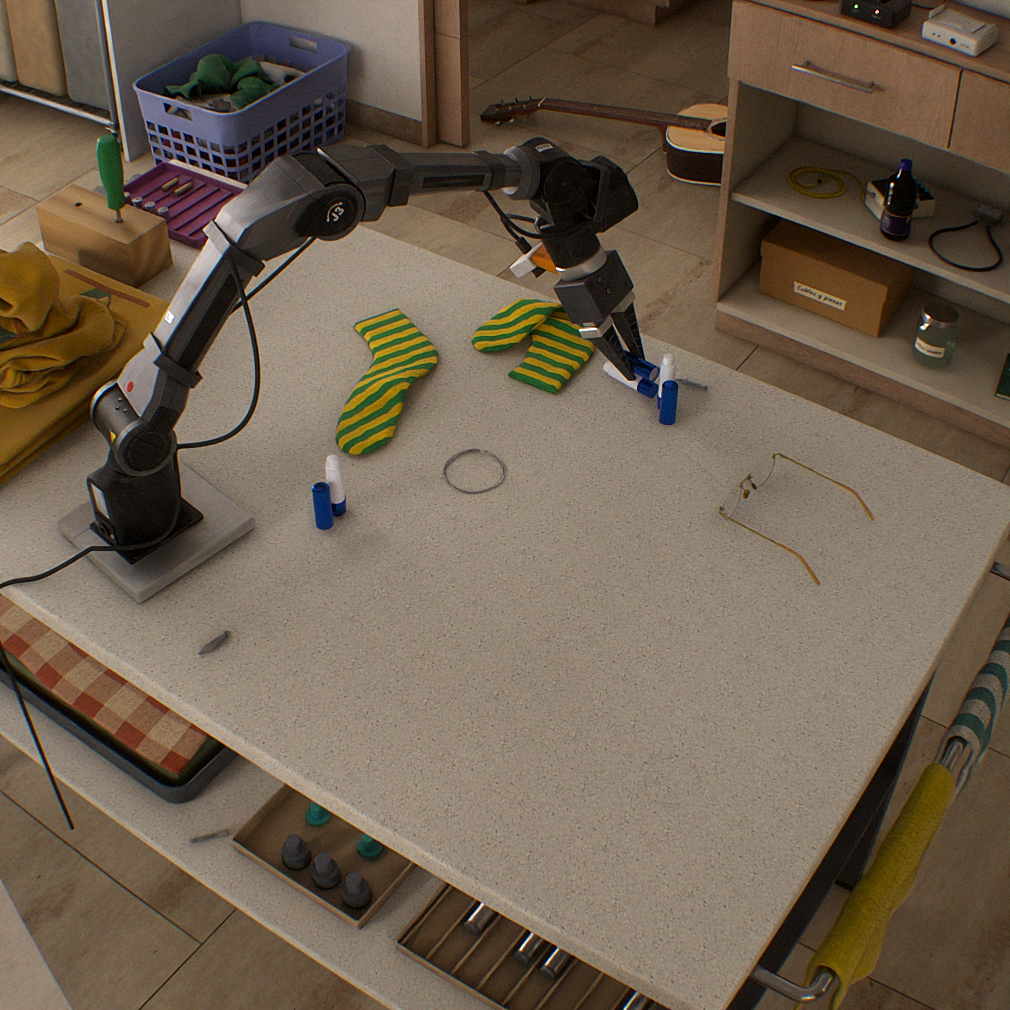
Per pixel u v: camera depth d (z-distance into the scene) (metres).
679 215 3.315
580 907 1.101
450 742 1.227
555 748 1.222
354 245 1.819
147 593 1.346
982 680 1.321
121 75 3.385
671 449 1.516
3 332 1.484
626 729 1.237
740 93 2.558
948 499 1.456
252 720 1.244
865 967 1.204
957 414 2.715
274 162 1.288
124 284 1.689
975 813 2.047
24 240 3.274
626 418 1.555
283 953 1.887
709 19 4.224
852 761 1.205
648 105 3.753
